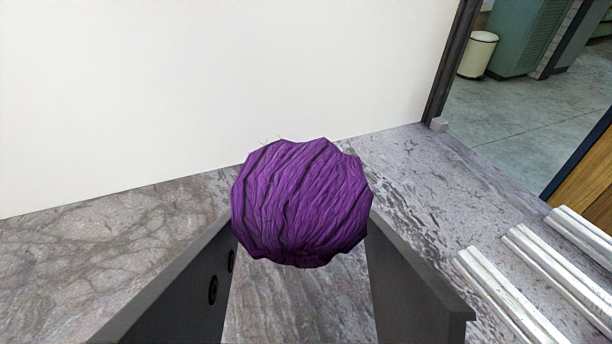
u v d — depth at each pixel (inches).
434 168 15.31
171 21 10.03
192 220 12.17
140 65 10.47
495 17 101.35
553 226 12.39
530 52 100.40
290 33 11.96
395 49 14.60
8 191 11.29
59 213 12.22
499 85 103.60
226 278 3.93
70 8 8.78
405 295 2.80
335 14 12.23
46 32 8.90
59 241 11.18
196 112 12.41
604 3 98.95
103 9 9.10
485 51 99.62
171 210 12.54
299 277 10.38
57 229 11.60
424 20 14.24
